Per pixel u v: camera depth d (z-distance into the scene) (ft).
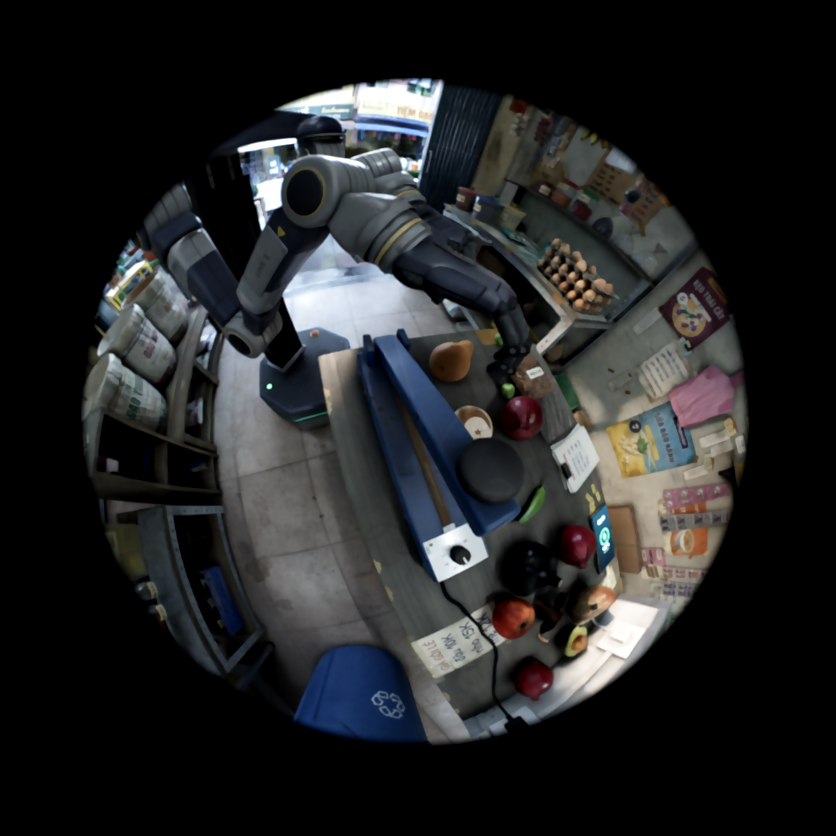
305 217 0.344
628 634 0.366
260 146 0.421
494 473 0.320
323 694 0.846
